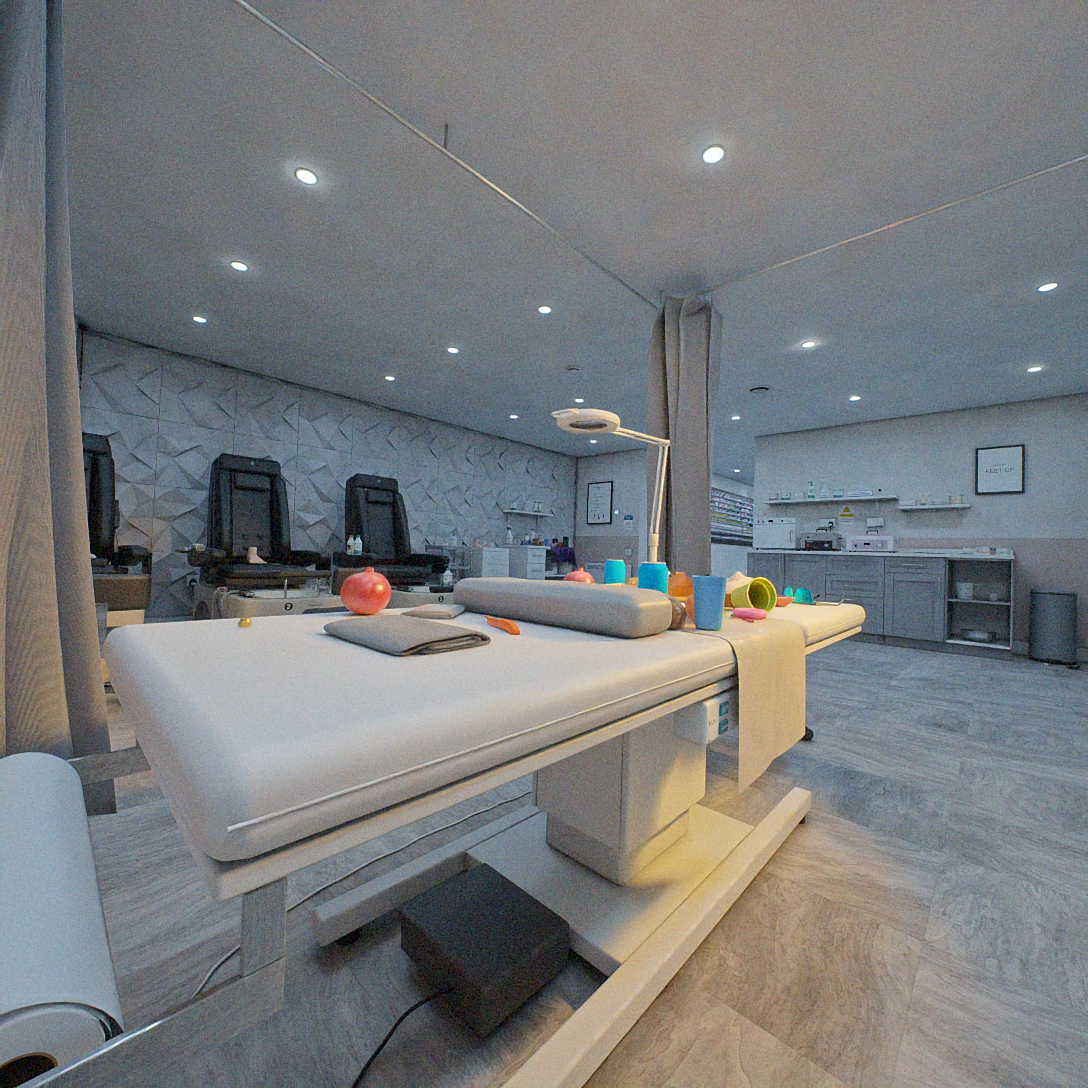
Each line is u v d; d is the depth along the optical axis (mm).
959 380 3941
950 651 4255
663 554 2652
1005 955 927
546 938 818
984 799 1566
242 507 3813
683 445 2585
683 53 1462
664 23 1380
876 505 5099
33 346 985
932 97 1562
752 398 4596
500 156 1880
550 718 488
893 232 2219
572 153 1854
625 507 7041
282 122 1754
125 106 1699
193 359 4054
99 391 3630
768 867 1186
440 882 1054
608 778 991
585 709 529
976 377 3863
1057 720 2422
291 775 314
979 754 1949
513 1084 611
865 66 1474
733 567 9266
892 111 1619
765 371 3929
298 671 512
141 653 575
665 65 1501
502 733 442
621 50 1461
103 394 3645
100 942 373
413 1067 693
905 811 1477
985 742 2086
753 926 990
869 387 4186
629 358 3777
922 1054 732
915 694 2845
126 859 1120
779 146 1782
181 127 1784
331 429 4882
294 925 948
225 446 4229
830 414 4991
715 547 8680
